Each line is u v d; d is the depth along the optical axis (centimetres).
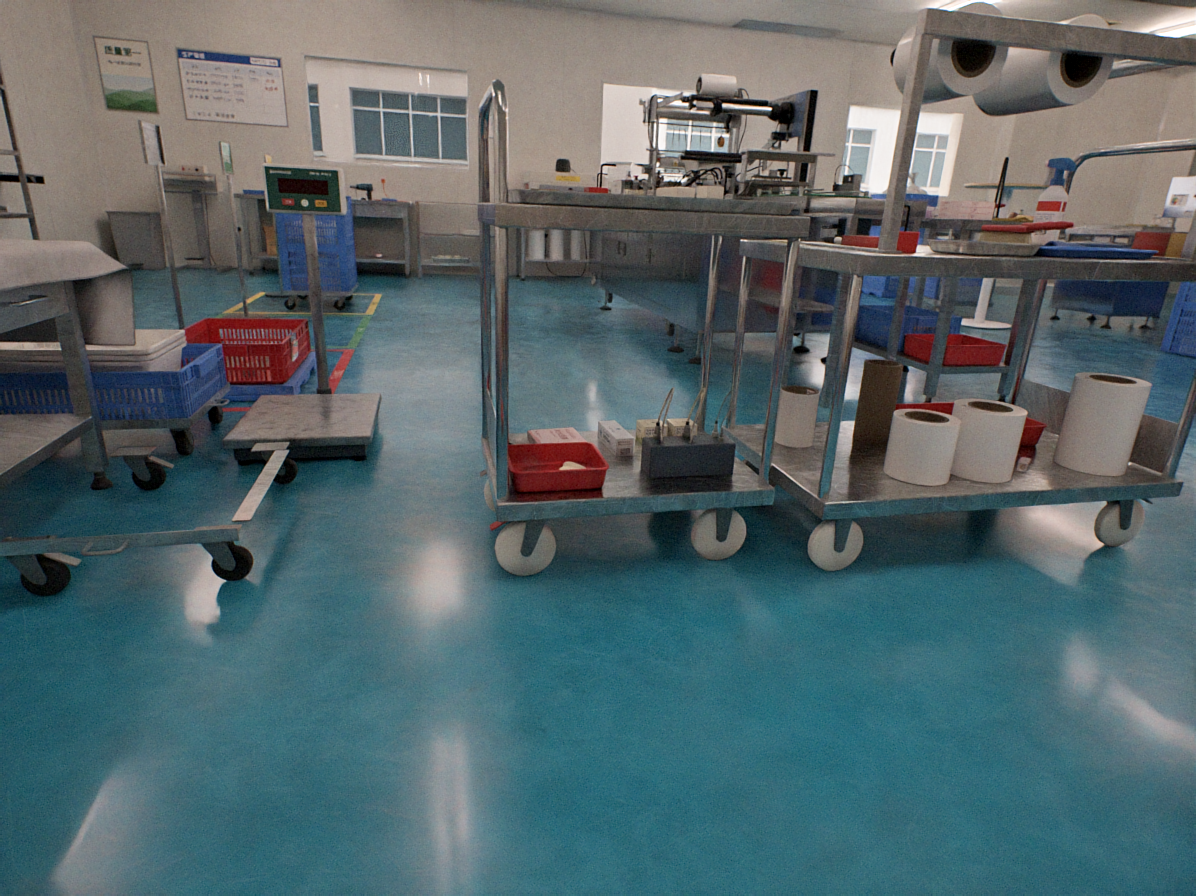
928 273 132.2
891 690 118.5
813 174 364.0
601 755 101.4
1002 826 92.8
